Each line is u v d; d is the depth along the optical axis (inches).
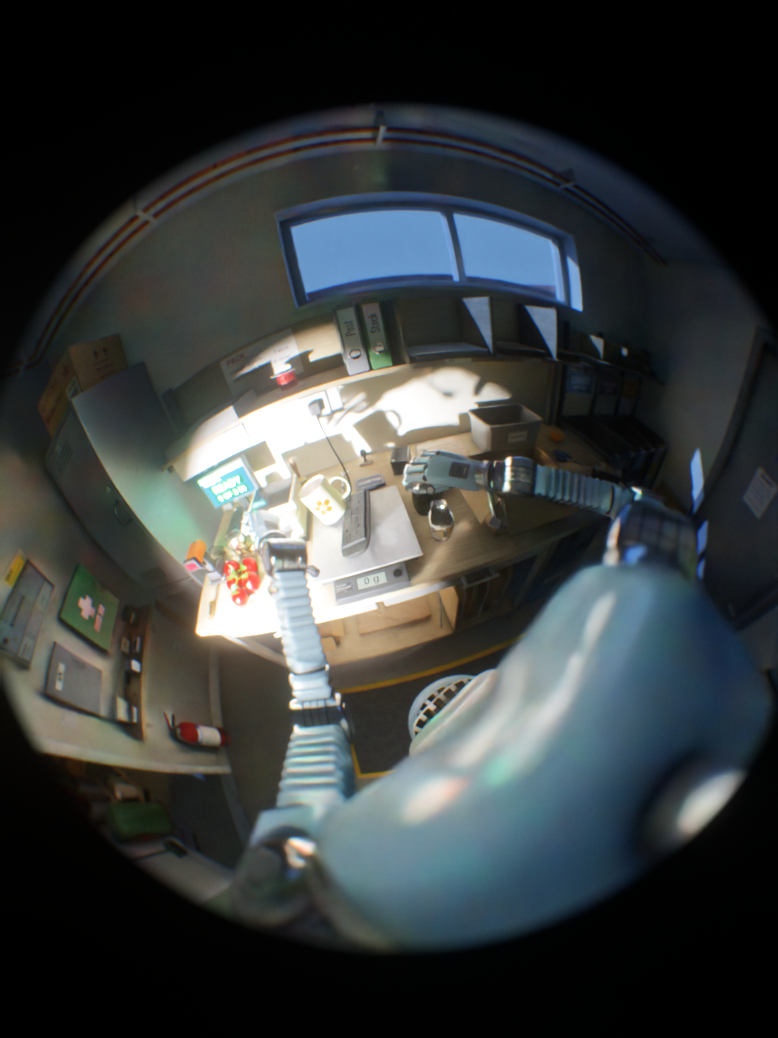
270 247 12.16
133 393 15.08
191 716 31.04
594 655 2.17
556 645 3.25
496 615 48.78
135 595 30.64
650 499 9.40
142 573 24.70
